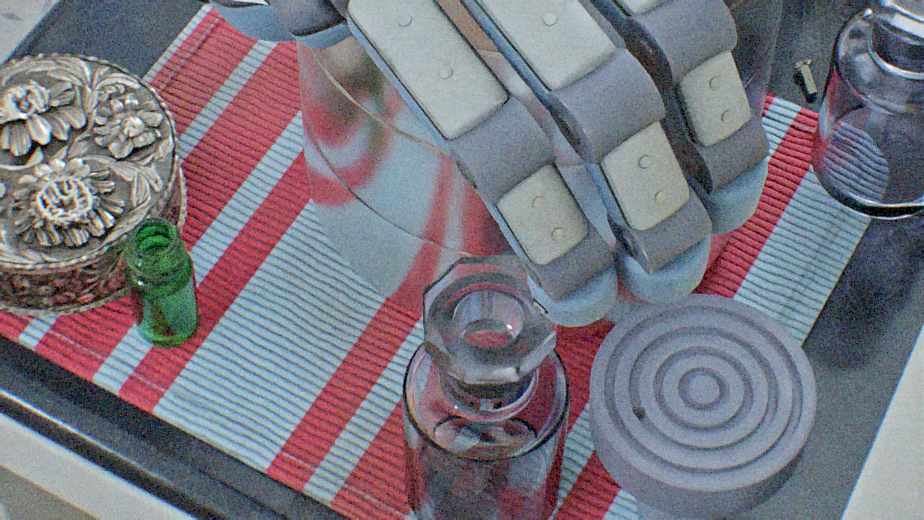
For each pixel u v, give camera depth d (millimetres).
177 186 765
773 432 638
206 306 752
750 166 367
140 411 730
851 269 772
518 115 348
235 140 794
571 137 350
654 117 349
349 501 709
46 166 747
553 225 355
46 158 751
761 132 365
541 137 348
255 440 722
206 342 743
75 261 726
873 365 749
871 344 754
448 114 349
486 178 346
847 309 762
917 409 473
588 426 728
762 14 664
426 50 353
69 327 745
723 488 626
